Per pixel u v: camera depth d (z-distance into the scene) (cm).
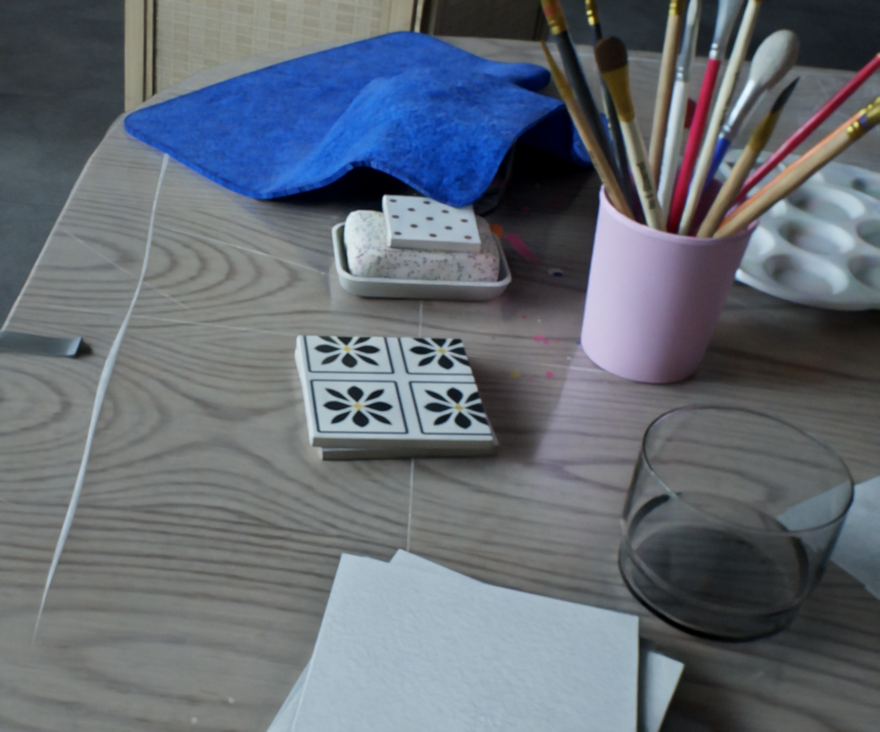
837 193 85.1
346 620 54.0
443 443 64.6
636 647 53.6
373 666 52.1
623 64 57.1
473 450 65.4
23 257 226.8
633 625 54.6
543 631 54.1
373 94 85.6
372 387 67.6
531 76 100.1
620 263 68.3
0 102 277.4
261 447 65.5
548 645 53.4
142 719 51.4
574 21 332.1
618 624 54.6
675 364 70.6
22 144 261.9
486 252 76.2
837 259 77.8
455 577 56.7
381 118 82.1
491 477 64.4
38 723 51.0
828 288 76.3
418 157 79.1
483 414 66.2
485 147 79.0
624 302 69.2
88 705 51.8
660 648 55.7
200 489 62.7
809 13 344.9
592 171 92.2
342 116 86.7
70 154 259.3
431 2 184.1
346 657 52.4
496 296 77.0
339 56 105.8
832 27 337.1
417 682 51.5
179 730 51.0
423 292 76.5
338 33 190.0
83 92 283.4
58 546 58.9
